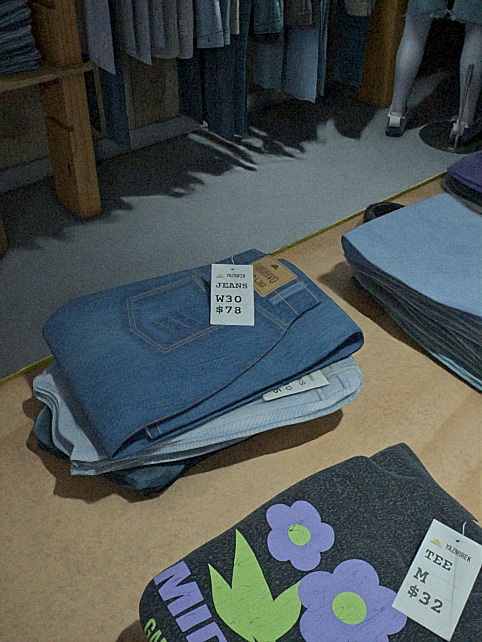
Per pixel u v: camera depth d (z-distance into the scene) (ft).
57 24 7.795
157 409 2.606
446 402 3.154
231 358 2.819
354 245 3.528
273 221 9.252
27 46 7.862
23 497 2.735
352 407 3.127
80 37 8.489
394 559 2.236
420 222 3.677
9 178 9.810
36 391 2.987
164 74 10.708
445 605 2.107
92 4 7.898
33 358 7.093
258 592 2.137
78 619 2.345
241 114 9.787
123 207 9.528
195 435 2.665
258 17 9.072
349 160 10.697
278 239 8.900
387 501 2.442
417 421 3.062
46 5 7.813
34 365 3.319
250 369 2.808
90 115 9.347
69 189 9.173
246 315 2.988
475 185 4.469
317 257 4.083
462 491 2.767
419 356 3.400
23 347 7.227
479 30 10.113
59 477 2.813
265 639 2.025
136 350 2.826
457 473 2.837
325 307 2.987
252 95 12.020
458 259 3.422
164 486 2.765
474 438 2.986
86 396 2.684
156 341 2.873
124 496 2.741
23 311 7.703
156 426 2.601
